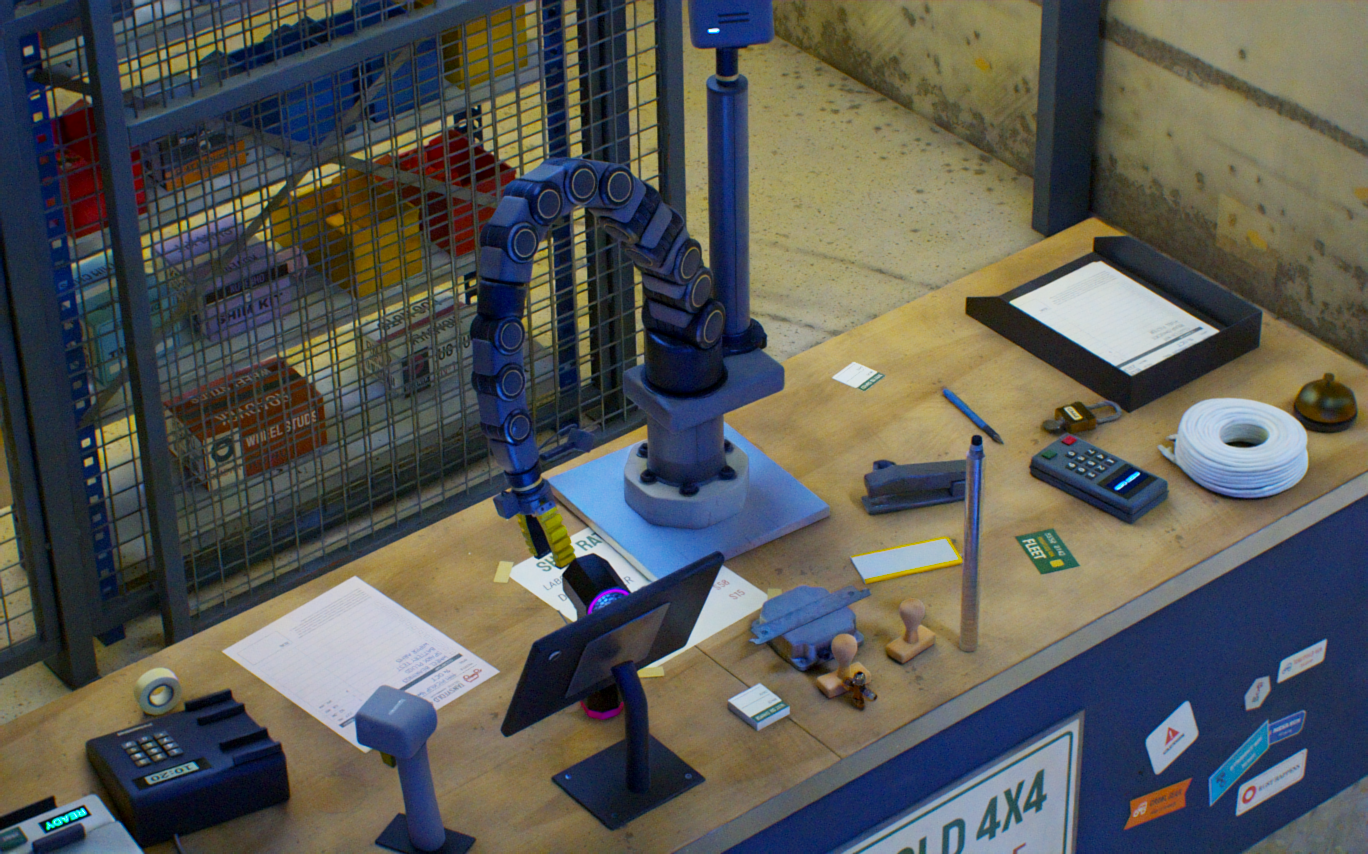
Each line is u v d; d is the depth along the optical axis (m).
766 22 3.985
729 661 4.078
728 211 4.174
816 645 4.049
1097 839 4.388
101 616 5.555
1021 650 4.082
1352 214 6.170
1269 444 4.336
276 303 5.649
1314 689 4.572
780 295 6.547
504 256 3.870
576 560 3.918
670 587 3.755
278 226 5.841
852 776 3.950
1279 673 4.493
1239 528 4.279
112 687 4.065
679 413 4.180
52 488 5.351
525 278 3.891
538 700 3.777
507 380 3.890
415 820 3.780
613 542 4.266
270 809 3.871
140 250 5.162
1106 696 4.249
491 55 5.468
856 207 6.819
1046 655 4.096
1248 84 6.265
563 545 3.971
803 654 4.061
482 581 4.224
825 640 4.055
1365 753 4.743
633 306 6.022
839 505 4.342
